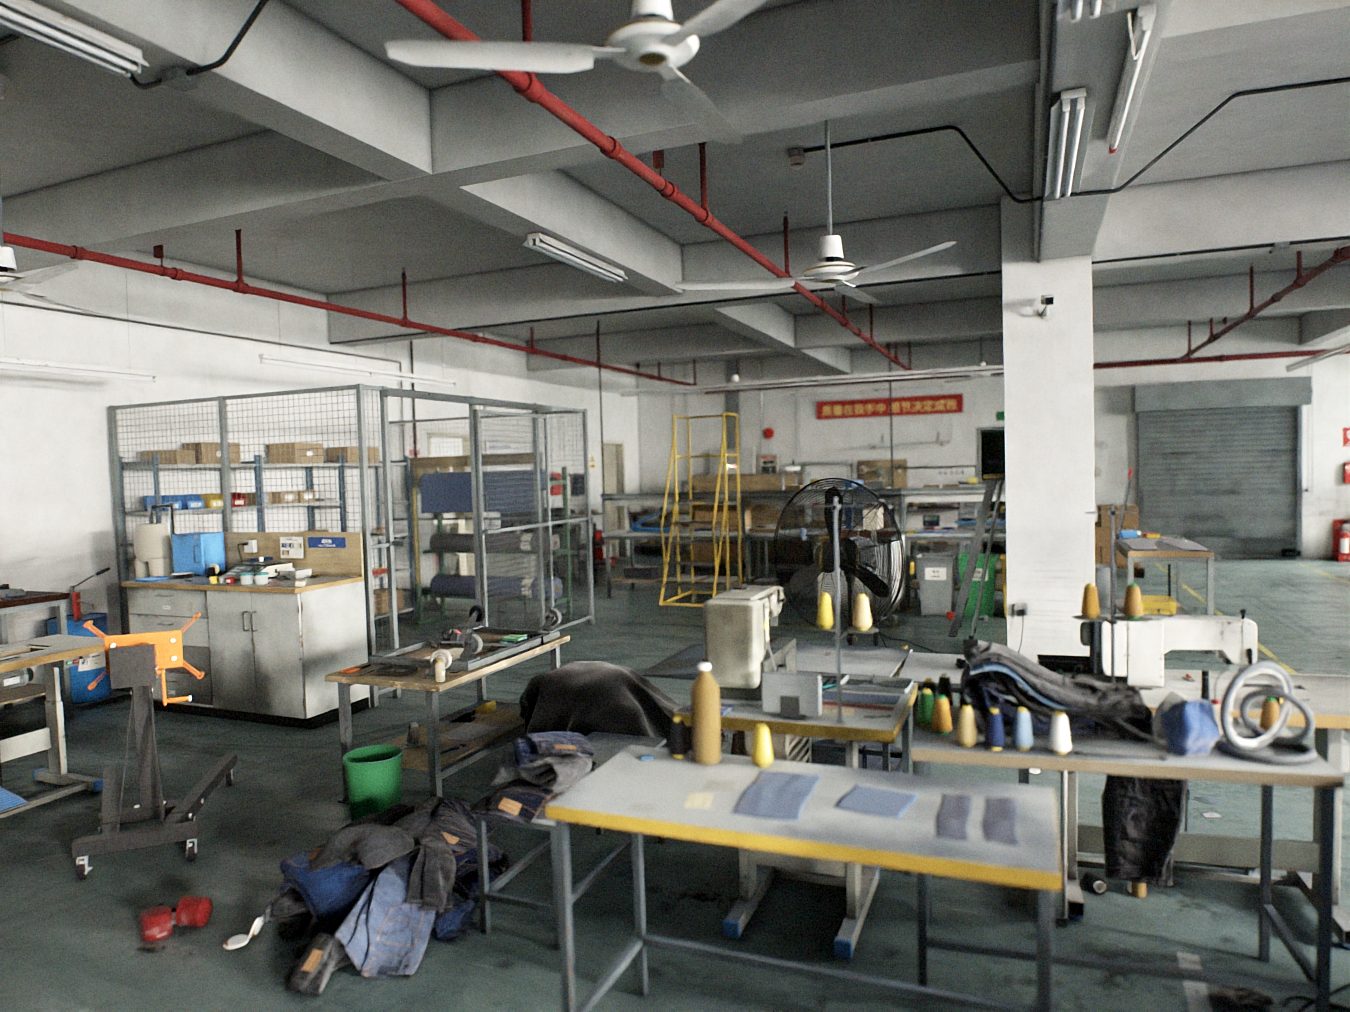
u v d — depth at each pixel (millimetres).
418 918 2868
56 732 4420
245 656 5473
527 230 5380
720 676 2888
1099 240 6226
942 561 8661
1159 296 9490
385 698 6088
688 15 3660
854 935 2736
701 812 2028
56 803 4195
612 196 6078
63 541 6461
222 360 7791
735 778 2245
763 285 3898
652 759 2412
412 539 9751
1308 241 5767
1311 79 4398
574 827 3481
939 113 4770
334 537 5868
